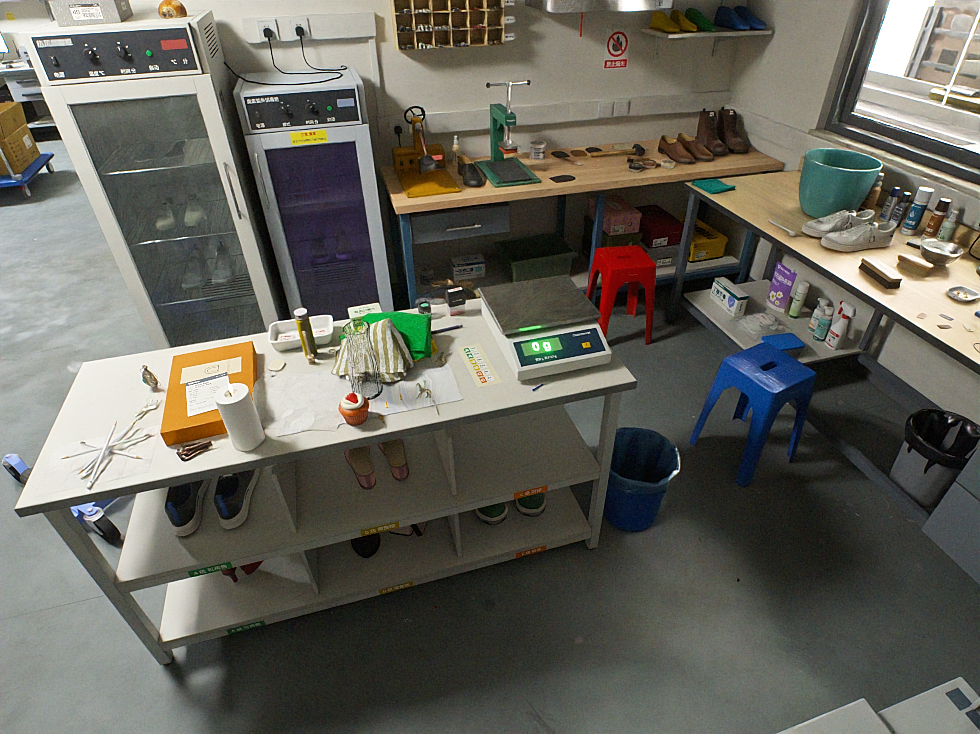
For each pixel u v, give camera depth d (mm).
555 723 1592
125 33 1968
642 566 1994
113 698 1645
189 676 1698
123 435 1373
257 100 2279
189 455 1332
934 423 2198
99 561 1416
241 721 1598
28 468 2216
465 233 2830
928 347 2487
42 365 2976
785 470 2348
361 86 2380
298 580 1815
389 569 1846
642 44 3099
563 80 3089
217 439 1380
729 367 2184
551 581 1951
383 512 1647
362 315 1723
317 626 1826
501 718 1604
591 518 1950
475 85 2971
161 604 1886
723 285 2983
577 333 1601
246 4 2489
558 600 1894
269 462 1342
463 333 1745
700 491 2263
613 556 2028
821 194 2344
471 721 1598
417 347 1586
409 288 2885
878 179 2389
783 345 2629
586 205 3576
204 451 1348
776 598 1889
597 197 2922
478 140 3143
